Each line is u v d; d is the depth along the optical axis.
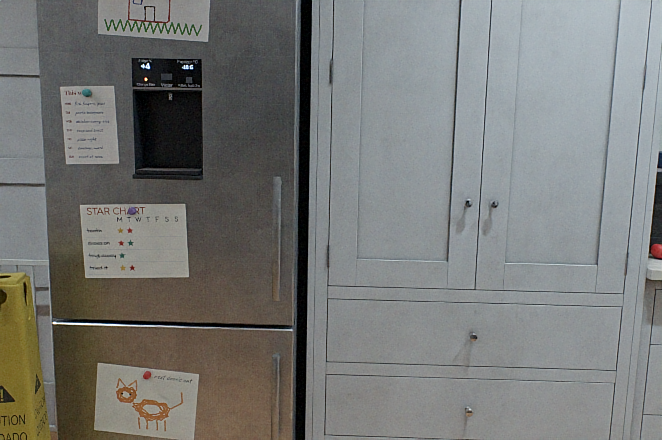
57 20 1.701
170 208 1.772
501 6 1.762
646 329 1.914
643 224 1.845
